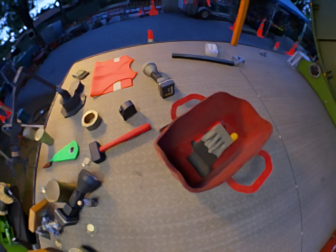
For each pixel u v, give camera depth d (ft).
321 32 1.197
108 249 1.168
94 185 1.434
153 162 1.741
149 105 2.193
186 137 1.812
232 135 1.731
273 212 1.275
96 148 1.694
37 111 6.655
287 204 1.283
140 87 2.414
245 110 1.584
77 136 1.966
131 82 2.469
